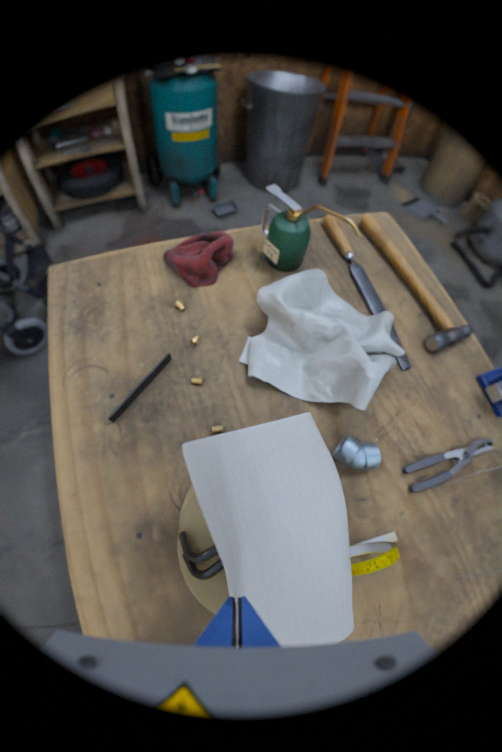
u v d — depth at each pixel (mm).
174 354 451
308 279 448
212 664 78
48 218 1668
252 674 74
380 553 358
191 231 1670
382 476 398
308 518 230
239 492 196
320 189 1931
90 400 413
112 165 1522
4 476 1080
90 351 444
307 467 243
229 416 418
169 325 471
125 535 349
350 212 1851
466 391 461
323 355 421
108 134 1376
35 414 1191
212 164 1592
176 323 473
